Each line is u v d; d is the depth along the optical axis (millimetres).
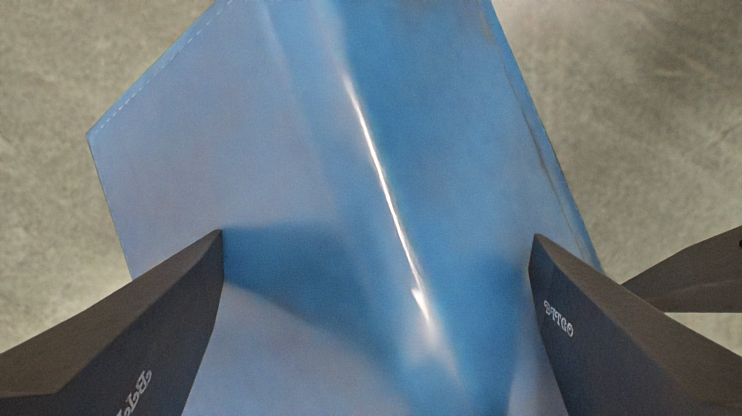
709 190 259
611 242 264
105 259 274
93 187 270
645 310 93
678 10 250
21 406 66
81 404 77
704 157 258
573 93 256
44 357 79
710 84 253
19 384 73
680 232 262
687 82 254
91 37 262
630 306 94
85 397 78
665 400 78
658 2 250
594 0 251
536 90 257
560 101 257
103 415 82
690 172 259
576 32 253
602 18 252
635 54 253
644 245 264
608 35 253
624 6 251
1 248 276
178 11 259
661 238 263
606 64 254
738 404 68
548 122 258
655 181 260
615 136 258
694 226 262
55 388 73
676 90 254
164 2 258
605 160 259
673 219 262
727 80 253
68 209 272
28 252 276
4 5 261
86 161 269
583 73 255
